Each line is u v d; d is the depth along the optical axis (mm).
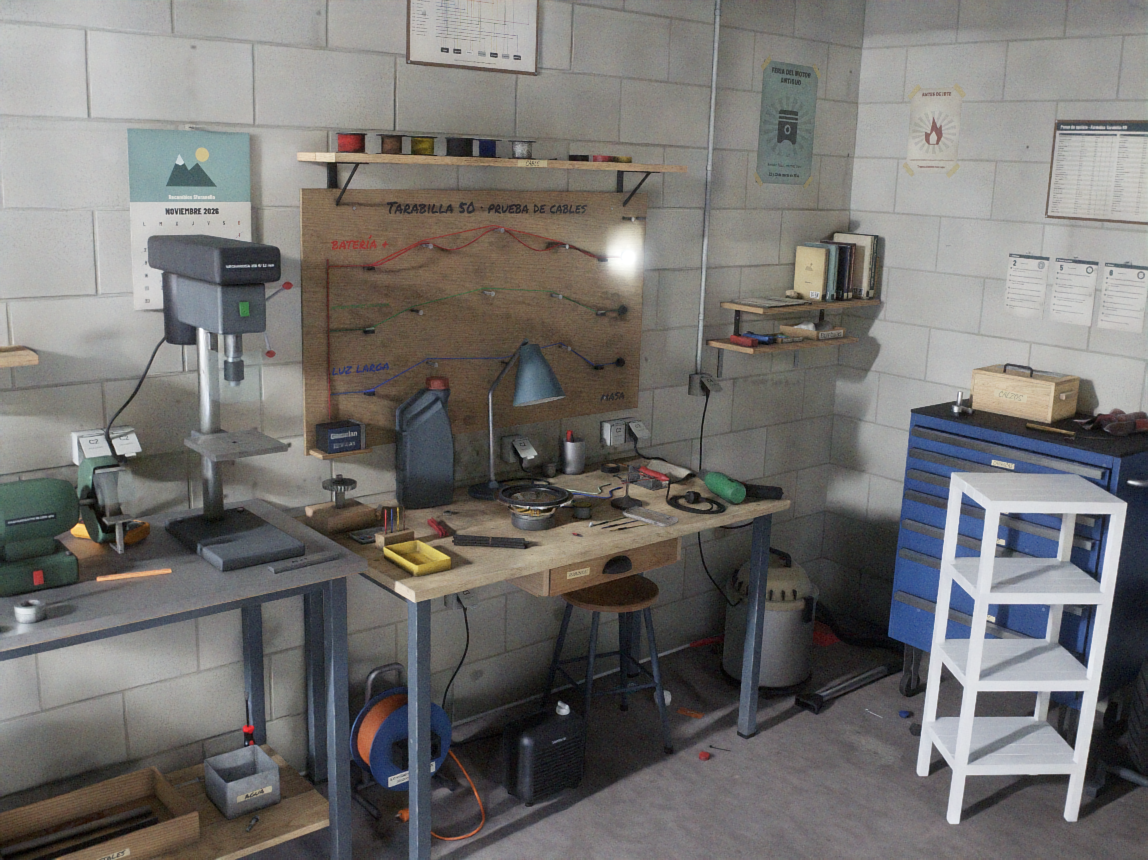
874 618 4450
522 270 3344
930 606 3624
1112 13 3457
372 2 2899
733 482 3276
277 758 2958
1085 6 3520
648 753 3414
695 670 3999
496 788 3191
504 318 3336
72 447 2619
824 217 4227
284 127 2813
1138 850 2956
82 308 2583
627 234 3582
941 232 4024
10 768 2669
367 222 2987
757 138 3914
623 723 3597
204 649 2943
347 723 2625
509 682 3655
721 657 4113
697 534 4105
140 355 2691
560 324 3476
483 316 3286
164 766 2931
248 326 2422
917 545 3667
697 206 3790
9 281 2469
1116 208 3523
